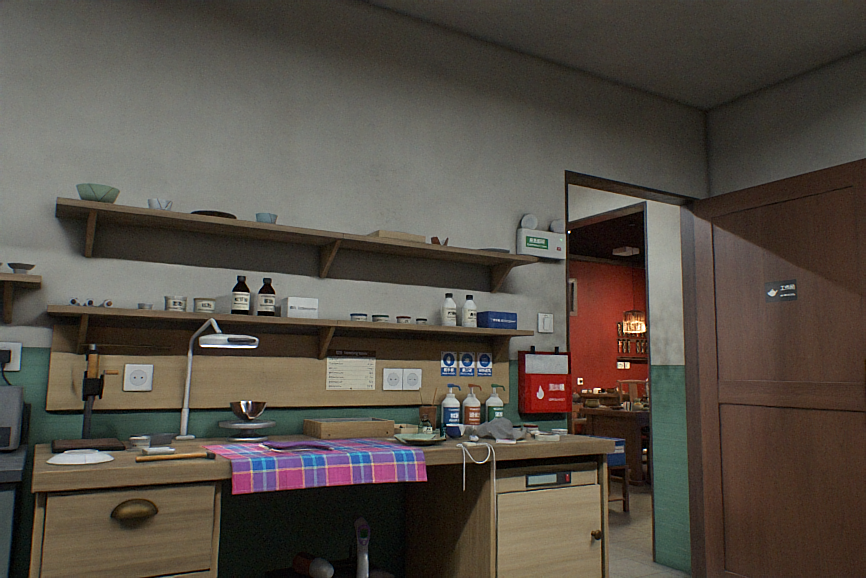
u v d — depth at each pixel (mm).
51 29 2130
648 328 4041
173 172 2278
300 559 2082
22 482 1971
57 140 2107
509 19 2846
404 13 2810
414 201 2755
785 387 3123
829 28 2883
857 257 2887
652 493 3924
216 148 2361
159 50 2294
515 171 3045
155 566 1582
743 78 3380
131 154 2215
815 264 3052
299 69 2552
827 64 3211
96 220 2119
